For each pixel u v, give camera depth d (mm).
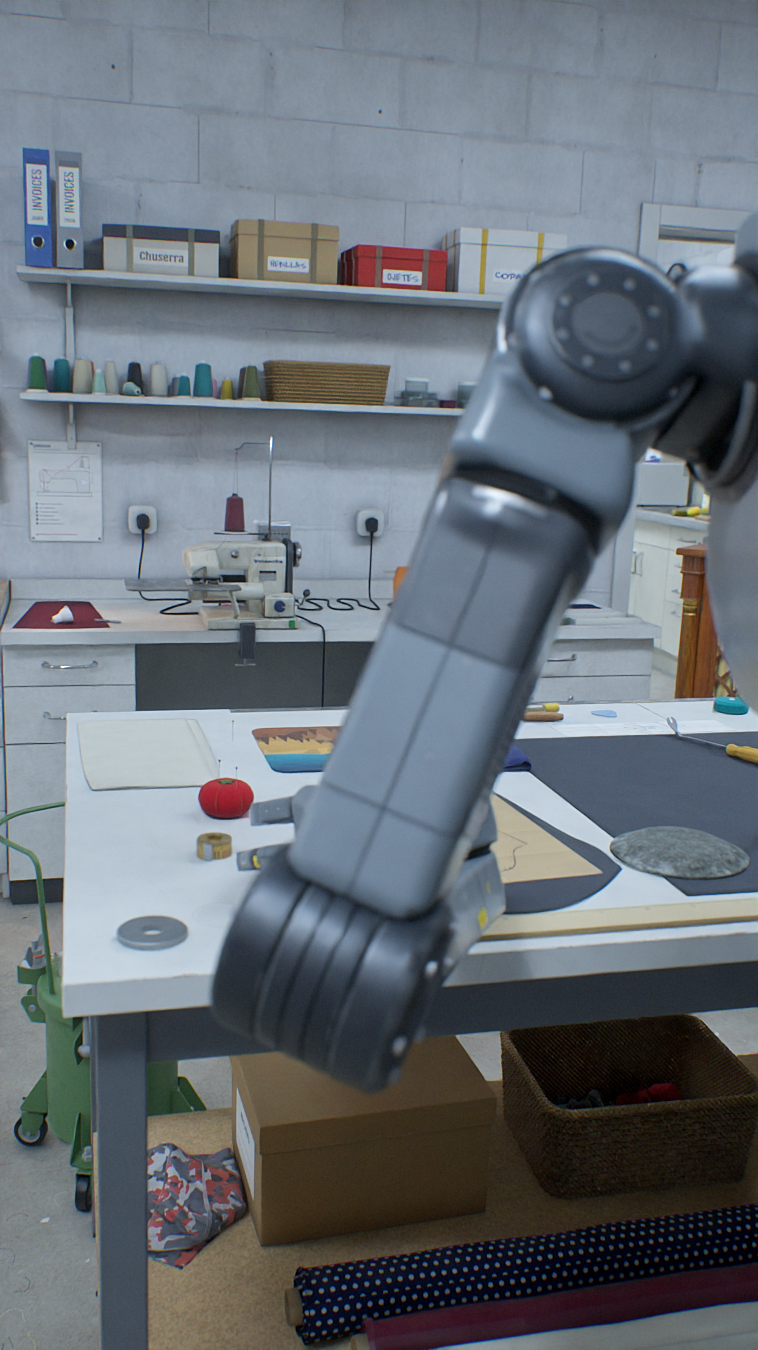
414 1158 1756
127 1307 1125
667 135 3861
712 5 3806
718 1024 2825
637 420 620
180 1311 1592
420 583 612
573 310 616
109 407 3634
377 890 587
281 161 3600
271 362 3514
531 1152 1918
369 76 3607
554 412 618
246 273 3430
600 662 3581
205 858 1289
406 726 600
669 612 6720
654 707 2082
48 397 3360
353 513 3884
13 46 3366
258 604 3395
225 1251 1709
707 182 3926
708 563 718
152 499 3724
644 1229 1653
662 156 3871
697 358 618
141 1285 1124
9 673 3178
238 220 3396
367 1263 1567
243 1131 1831
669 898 1232
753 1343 1443
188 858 1296
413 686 603
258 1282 1650
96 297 3559
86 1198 2067
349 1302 1518
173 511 3747
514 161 3764
